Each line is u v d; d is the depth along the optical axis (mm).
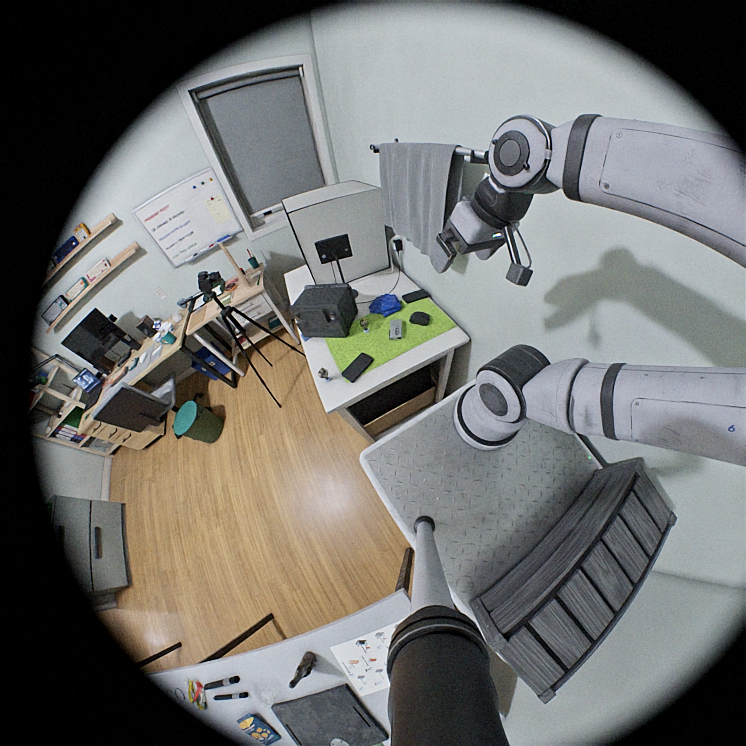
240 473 1272
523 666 182
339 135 850
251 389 1626
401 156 486
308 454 1389
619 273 309
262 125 677
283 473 1308
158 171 451
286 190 1168
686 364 256
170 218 707
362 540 1140
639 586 225
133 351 954
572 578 254
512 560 387
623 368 184
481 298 760
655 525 285
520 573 341
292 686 228
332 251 833
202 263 1110
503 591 319
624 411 172
